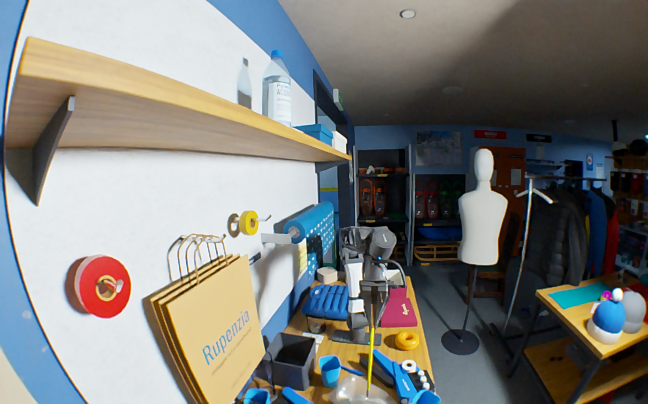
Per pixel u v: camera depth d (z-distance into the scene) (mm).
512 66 1202
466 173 3589
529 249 1479
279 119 538
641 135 1449
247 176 633
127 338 233
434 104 2458
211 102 187
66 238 164
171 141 286
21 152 97
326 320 958
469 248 1529
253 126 266
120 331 224
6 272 77
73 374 120
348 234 794
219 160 506
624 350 467
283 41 878
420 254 3871
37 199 113
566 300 836
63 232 160
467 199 1528
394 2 797
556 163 3151
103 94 89
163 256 339
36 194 114
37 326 101
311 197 1270
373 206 4071
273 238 696
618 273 806
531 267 1433
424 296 2583
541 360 895
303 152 669
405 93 2135
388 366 622
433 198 3765
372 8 858
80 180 189
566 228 1078
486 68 1340
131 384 208
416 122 3542
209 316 351
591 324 533
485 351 1485
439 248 3911
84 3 118
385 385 569
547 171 3230
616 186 1465
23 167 101
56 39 103
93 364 158
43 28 80
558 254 1115
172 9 288
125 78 97
